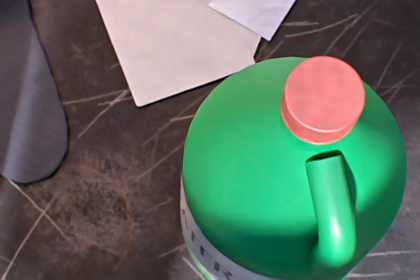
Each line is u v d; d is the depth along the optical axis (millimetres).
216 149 647
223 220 654
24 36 867
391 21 886
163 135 851
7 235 824
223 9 880
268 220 634
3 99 851
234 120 637
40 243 823
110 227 828
